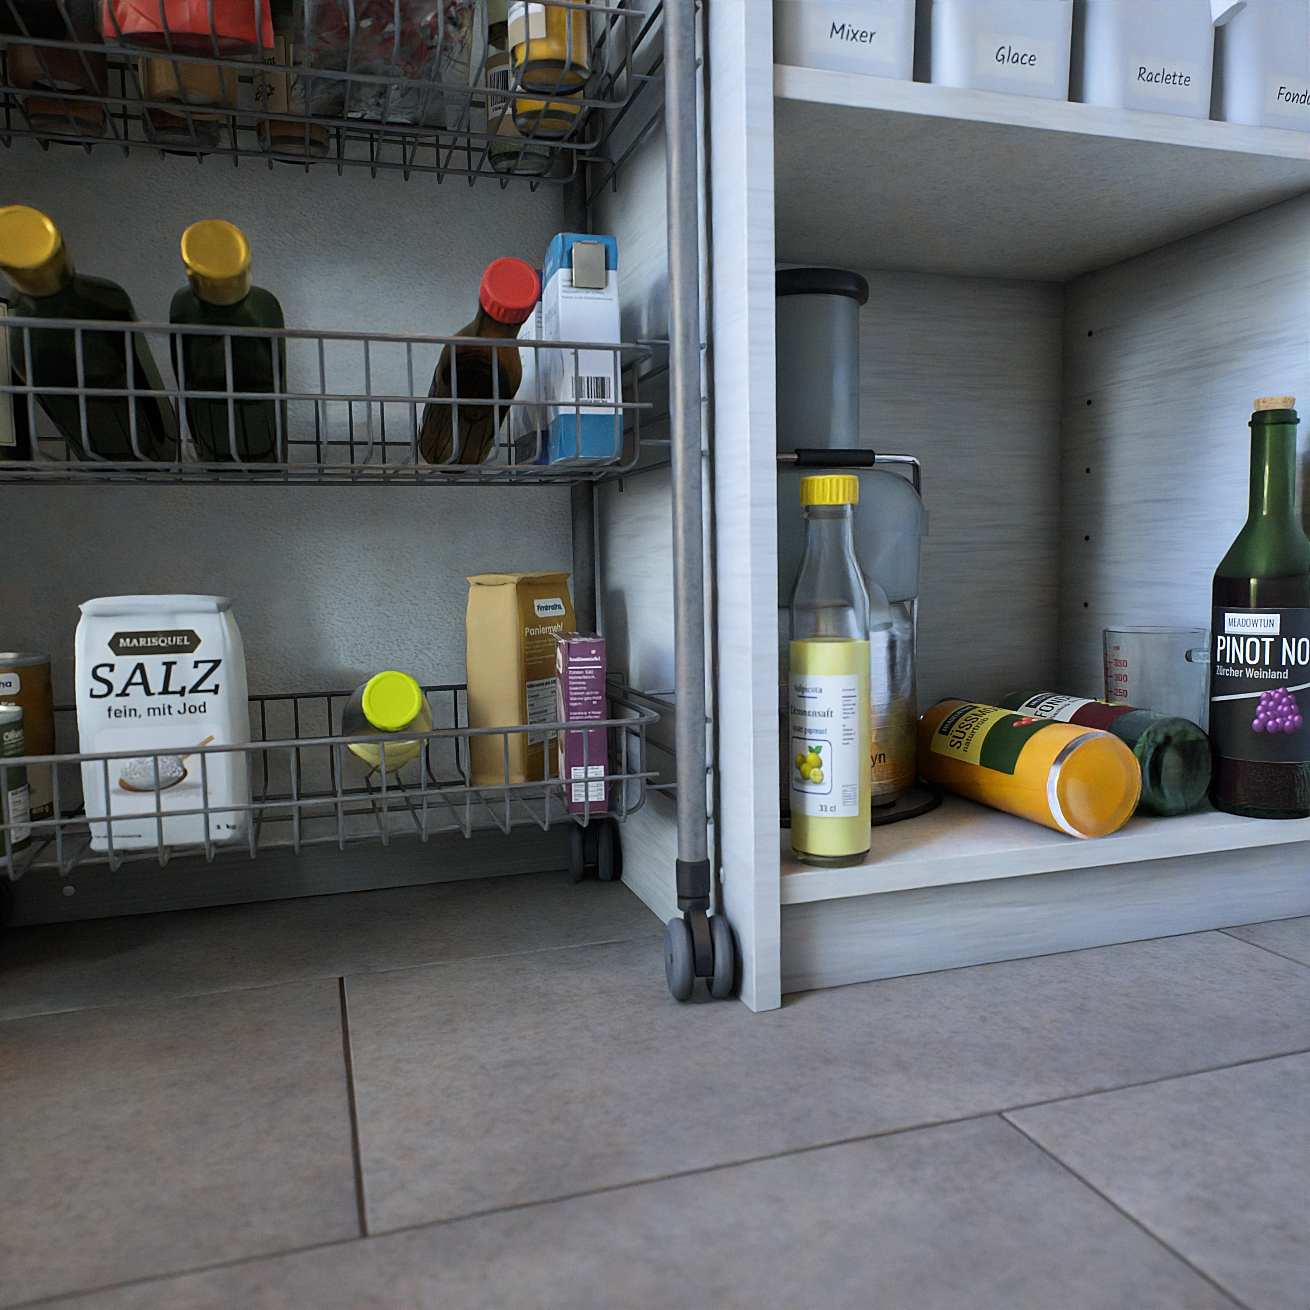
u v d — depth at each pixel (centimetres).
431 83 66.8
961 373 105.1
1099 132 69.4
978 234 90.7
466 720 94.8
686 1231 44.9
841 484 66.4
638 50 79.3
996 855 71.3
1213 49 75.8
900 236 90.9
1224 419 89.8
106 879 85.9
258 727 89.6
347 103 70.0
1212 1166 48.9
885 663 80.1
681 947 66.4
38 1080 59.2
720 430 67.2
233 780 65.9
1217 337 90.1
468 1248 44.1
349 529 90.6
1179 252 93.6
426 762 89.0
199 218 85.4
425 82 66.7
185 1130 53.7
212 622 65.4
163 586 86.7
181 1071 59.9
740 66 61.8
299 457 89.0
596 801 71.8
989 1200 46.7
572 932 81.2
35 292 54.7
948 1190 47.5
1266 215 85.1
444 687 89.2
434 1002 68.7
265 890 89.6
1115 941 76.5
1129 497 100.5
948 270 102.1
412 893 91.4
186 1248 44.4
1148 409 97.8
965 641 107.5
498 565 94.6
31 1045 63.6
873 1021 64.7
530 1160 50.4
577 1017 66.1
